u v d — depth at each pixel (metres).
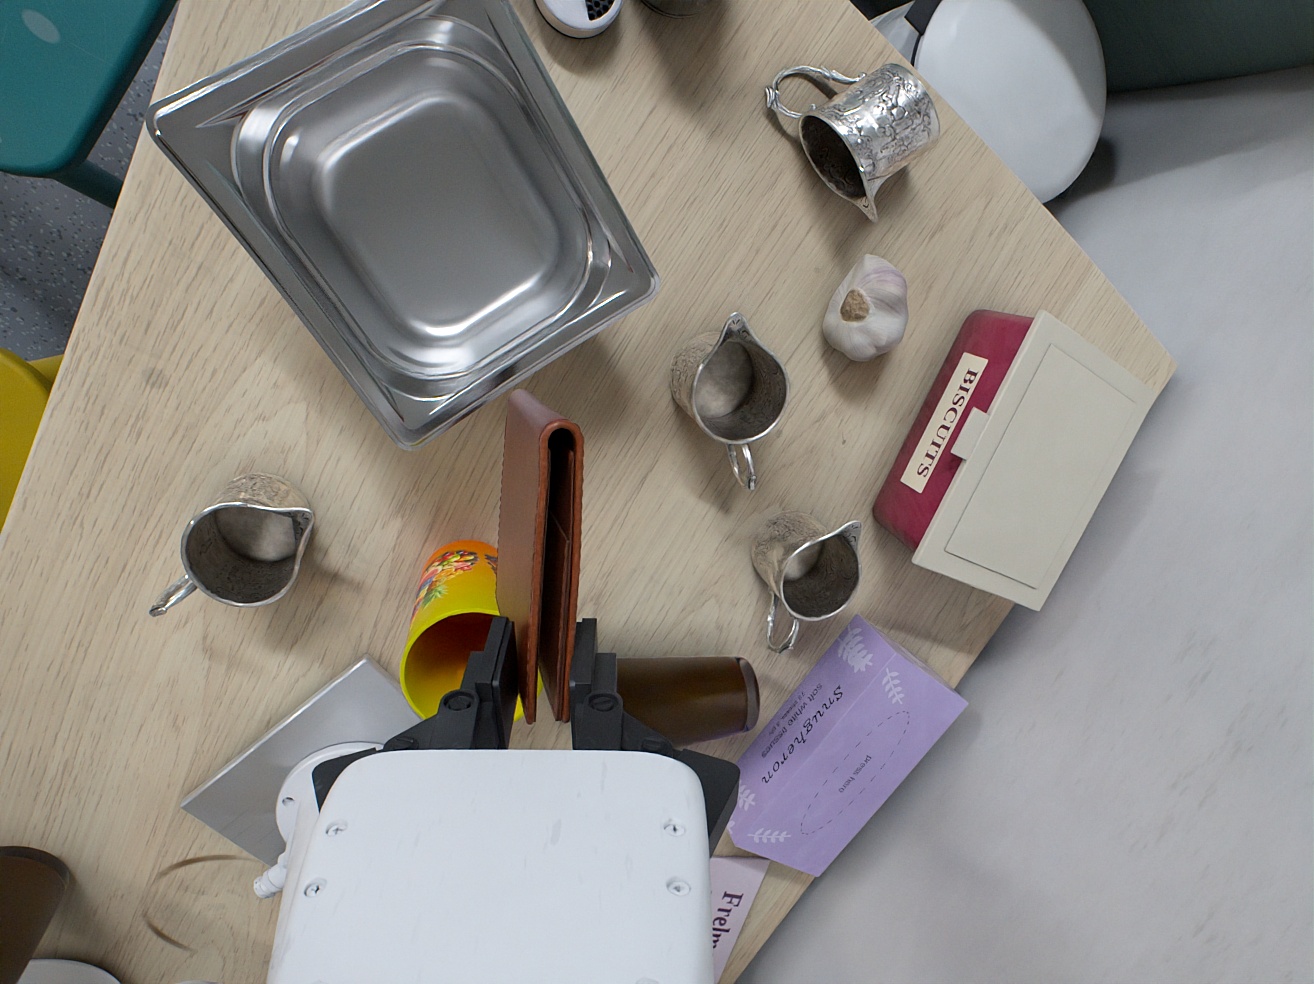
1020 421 0.528
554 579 0.262
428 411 0.372
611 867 0.175
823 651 0.673
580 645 0.256
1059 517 0.584
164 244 0.360
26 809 0.458
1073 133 0.769
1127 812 0.599
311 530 0.460
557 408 0.491
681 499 0.557
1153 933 0.546
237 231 0.301
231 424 0.411
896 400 0.588
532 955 0.151
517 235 0.430
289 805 0.518
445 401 0.374
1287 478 0.587
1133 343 0.649
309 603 0.480
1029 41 0.697
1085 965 0.577
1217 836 0.537
